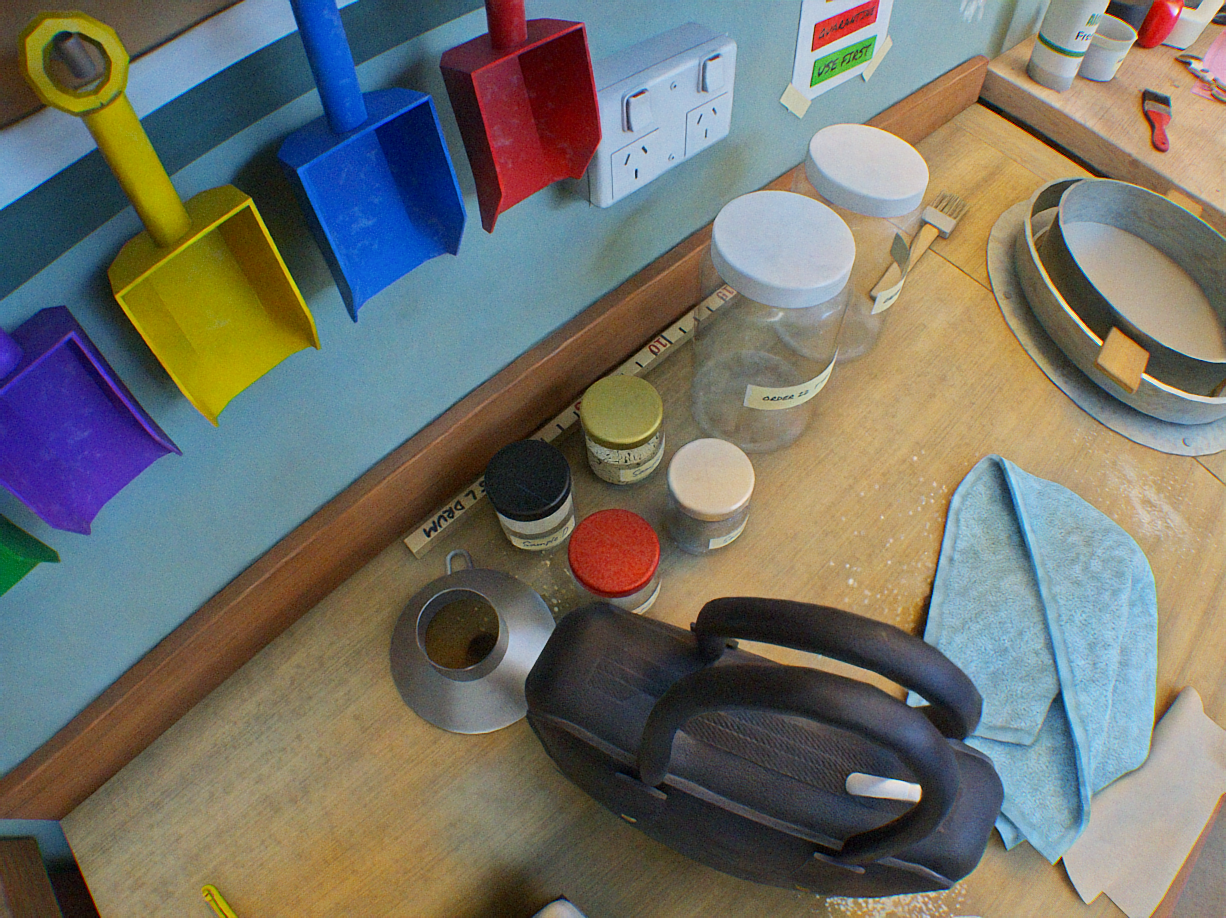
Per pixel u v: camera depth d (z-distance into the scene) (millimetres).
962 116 777
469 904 389
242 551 425
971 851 240
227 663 450
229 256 256
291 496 430
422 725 448
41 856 437
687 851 326
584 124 312
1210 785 389
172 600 400
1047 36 711
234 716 449
